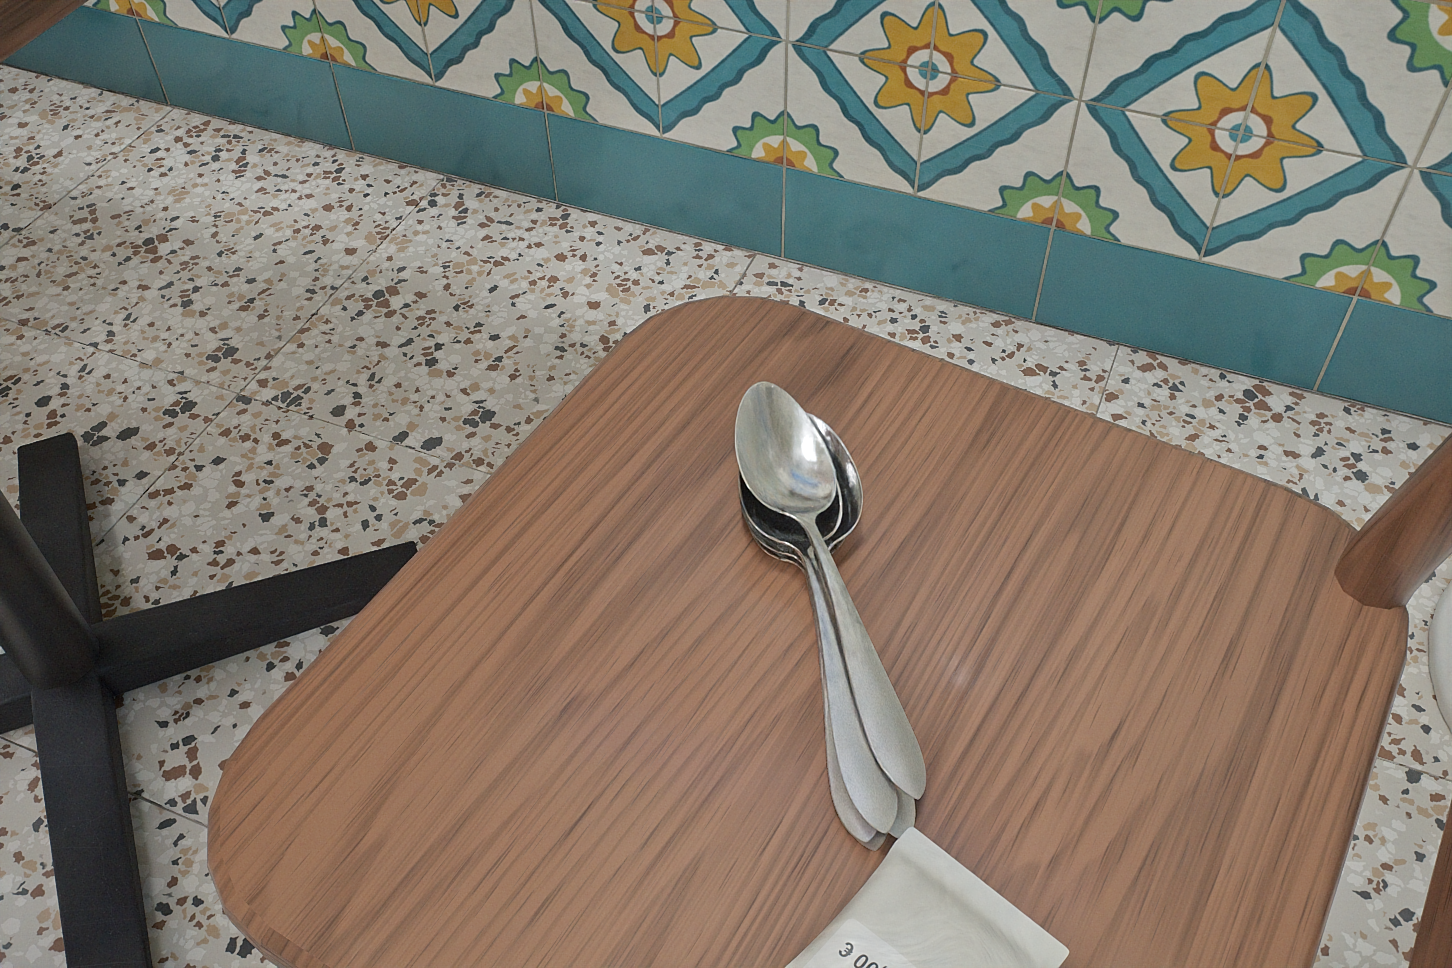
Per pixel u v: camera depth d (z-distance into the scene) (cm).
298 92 155.8
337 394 131.1
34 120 165.4
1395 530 53.3
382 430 127.6
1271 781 50.8
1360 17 102.5
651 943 47.0
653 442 63.5
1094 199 123.2
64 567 111.1
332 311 139.6
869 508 60.5
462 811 50.6
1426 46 102.1
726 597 57.2
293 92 156.1
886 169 130.2
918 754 50.3
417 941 47.2
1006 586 57.3
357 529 119.2
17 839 99.3
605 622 56.4
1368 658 54.4
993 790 50.7
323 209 151.7
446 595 57.6
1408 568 54.0
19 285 143.5
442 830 50.1
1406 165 109.4
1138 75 113.0
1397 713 104.3
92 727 100.2
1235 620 55.9
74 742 99.5
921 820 50.0
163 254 146.7
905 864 47.4
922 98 123.0
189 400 130.9
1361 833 97.5
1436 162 108.0
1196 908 47.4
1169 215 121.2
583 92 138.6
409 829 50.1
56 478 119.7
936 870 47.5
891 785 49.3
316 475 123.8
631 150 141.6
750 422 59.0
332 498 121.8
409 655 55.5
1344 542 58.6
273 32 150.6
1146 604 56.5
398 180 155.2
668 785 51.2
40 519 115.7
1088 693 53.6
